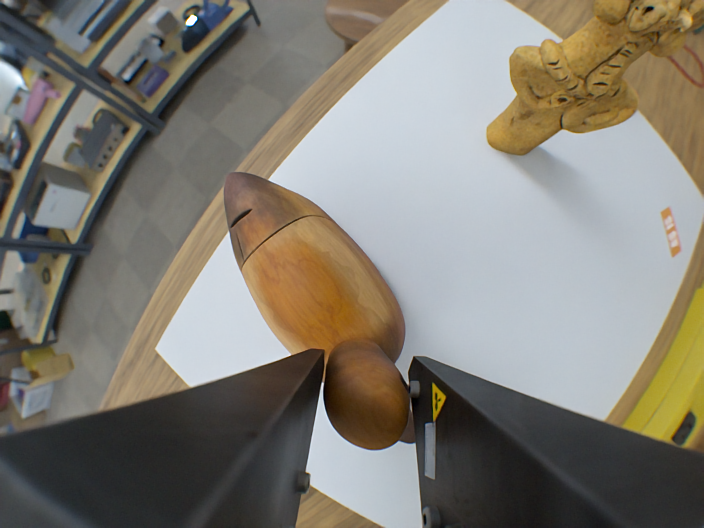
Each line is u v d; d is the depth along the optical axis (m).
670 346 0.147
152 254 1.172
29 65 0.616
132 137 1.055
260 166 0.186
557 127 0.119
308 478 0.051
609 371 0.154
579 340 0.158
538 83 0.096
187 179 1.161
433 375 0.067
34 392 1.115
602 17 0.050
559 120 0.113
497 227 0.167
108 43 0.634
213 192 1.144
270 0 1.155
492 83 0.168
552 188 0.163
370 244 0.175
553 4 0.164
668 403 0.121
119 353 1.191
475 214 0.169
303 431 0.057
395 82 0.176
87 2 0.506
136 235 1.187
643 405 0.142
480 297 0.168
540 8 0.165
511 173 0.167
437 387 0.061
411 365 0.094
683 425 0.108
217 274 0.185
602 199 0.158
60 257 1.098
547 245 0.163
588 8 0.159
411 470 0.168
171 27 1.047
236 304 0.183
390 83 0.176
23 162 0.651
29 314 1.106
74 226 1.060
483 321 0.167
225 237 0.185
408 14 0.178
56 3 0.490
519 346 0.164
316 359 0.077
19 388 1.151
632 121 0.153
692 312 0.138
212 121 1.157
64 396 1.254
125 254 1.193
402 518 0.167
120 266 1.195
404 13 0.178
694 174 0.145
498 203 0.167
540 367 0.161
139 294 1.178
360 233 0.176
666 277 0.148
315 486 0.175
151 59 1.016
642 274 0.152
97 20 0.587
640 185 0.153
